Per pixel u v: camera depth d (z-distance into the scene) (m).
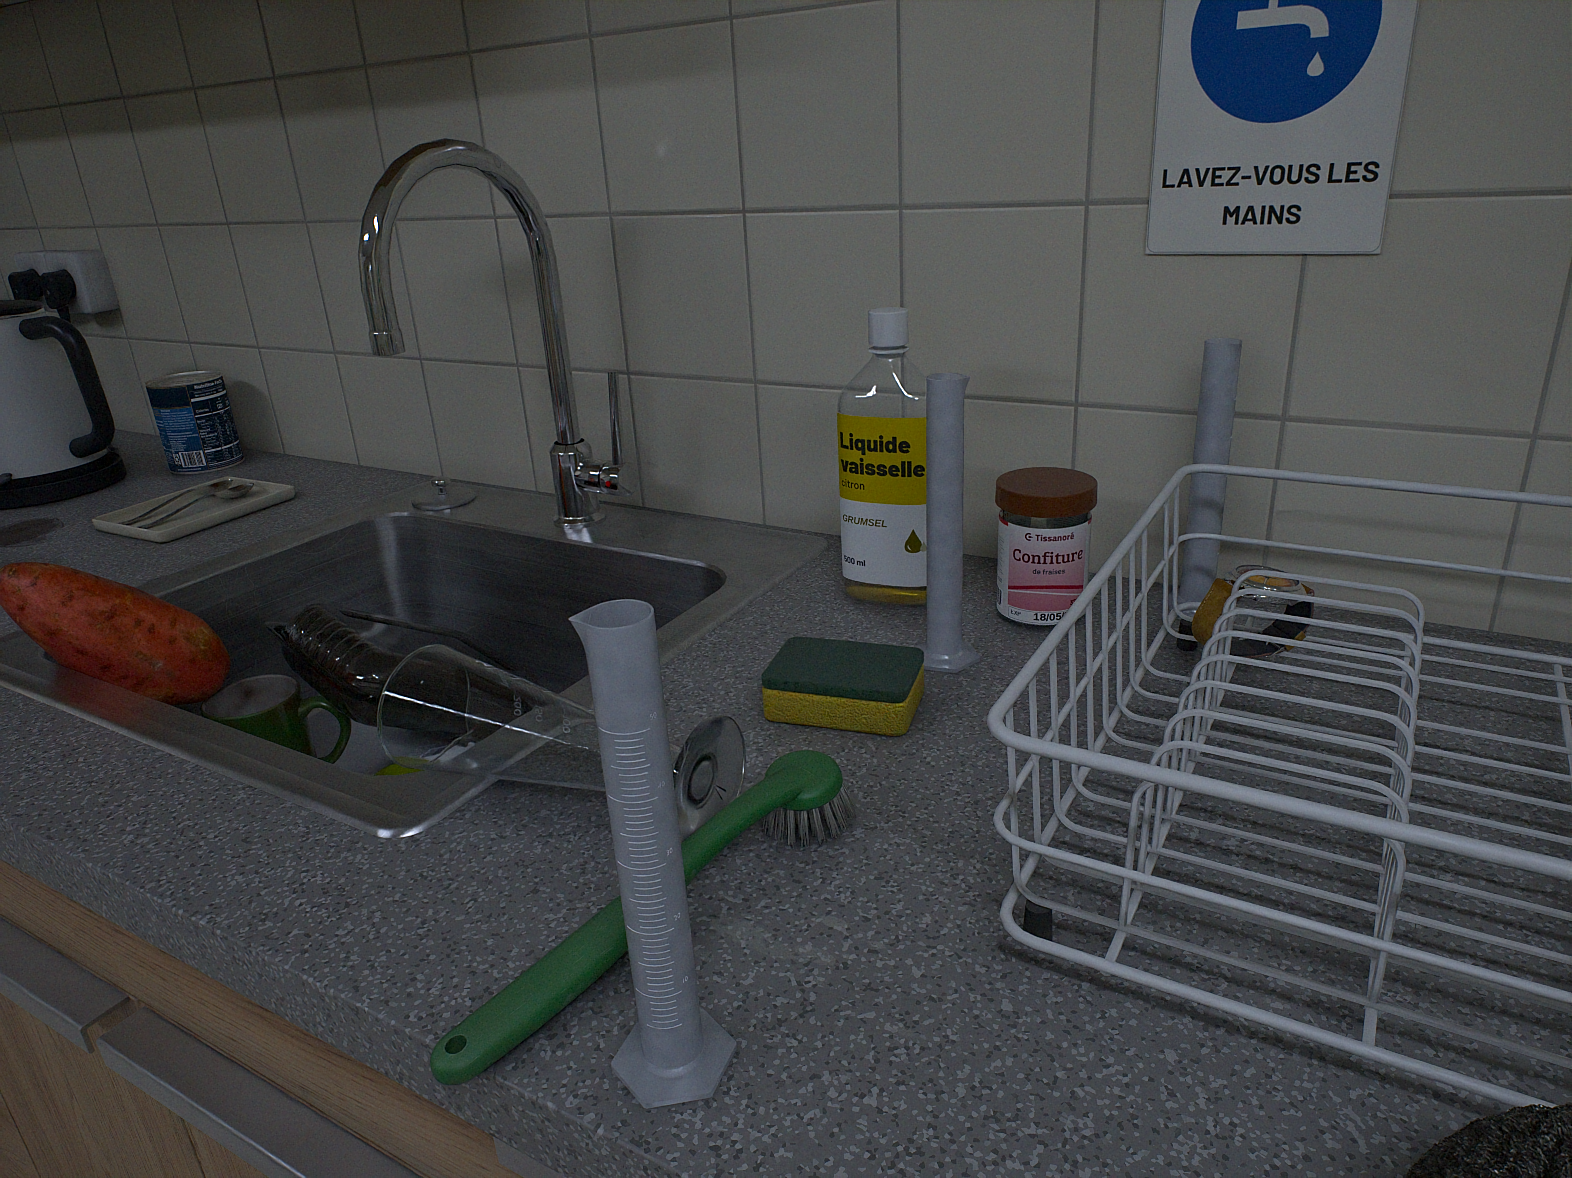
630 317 1.021
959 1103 0.402
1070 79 0.747
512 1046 0.432
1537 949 0.428
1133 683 0.638
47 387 1.228
